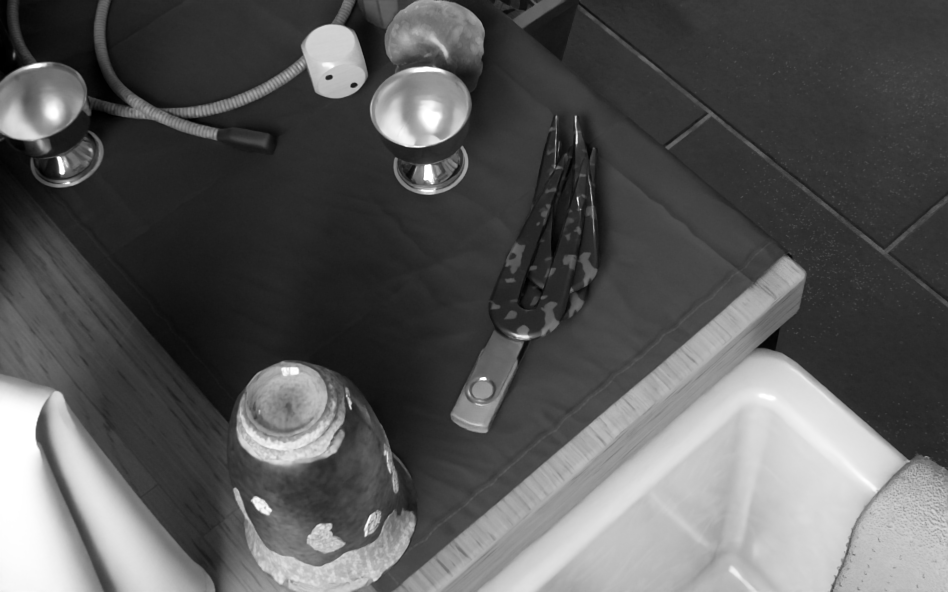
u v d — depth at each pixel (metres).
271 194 0.766
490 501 0.673
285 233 0.753
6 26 0.832
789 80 1.957
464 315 0.725
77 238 0.754
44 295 0.737
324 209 0.760
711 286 0.731
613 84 1.959
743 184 1.870
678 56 1.982
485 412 0.686
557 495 0.683
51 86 0.765
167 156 0.780
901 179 1.869
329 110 0.794
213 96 0.801
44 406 0.457
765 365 0.755
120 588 0.580
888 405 1.702
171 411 0.702
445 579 0.655
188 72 0.810
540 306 0.708
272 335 0.721
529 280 0.725
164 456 0.689
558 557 0.705
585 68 1.974
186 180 0.772
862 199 1.854
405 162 0.739
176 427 0.697
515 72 0.804
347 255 0.745
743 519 0.869
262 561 0.655
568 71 0.803
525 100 0.794
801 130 1.913
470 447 0.687
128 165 0.778
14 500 0.469
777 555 0.865
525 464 0.682
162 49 0.820
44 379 0.712
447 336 0.719
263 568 0.656
